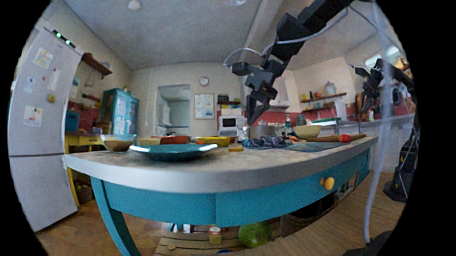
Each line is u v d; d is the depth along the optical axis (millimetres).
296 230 324
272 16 1021
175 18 1259
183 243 437
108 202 178
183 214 188
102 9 533
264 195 177
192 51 2199
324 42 1253
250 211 174
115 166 133
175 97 5144
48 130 294
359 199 124
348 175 190
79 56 519
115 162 152
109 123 1375
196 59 2513
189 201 190
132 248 183
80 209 511
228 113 2187
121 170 133
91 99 1290
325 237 98
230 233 528
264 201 176
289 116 2613
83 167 127
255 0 907
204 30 1609
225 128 2106
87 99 1201
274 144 348
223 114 2181
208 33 1690
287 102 2296
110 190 182
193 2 994
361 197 124
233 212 173
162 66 2573
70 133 620
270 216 174
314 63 2079
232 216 172
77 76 872
